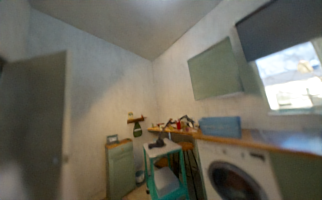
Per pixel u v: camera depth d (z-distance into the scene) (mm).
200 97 1308
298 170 578
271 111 1082
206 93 1252
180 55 1946
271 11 997
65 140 635
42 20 1230
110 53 1843
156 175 1243
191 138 1735
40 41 1179
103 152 1431
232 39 1268
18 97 736
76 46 1450
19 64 788
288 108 993
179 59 1965
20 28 985
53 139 636
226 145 882
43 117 674
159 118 2464
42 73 736
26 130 679
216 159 949
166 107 2261
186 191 1062
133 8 1326
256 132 979
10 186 225
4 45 788
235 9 1245
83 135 1300
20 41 987
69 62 738
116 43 1915
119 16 1408
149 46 2115
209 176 960
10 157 665
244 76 1171
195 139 1109
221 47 1113
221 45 1114
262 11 1049
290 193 596
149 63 2657
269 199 679
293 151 578
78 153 1227
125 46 2027
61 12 1269
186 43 1834
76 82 1361
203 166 1050
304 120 847
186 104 1824
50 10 1232
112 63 1832
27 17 1105
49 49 1224
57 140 630
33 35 1146
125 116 1809
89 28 1536
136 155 1814
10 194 216
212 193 976
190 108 1756
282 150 610
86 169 1253
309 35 826
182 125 1662
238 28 1210
